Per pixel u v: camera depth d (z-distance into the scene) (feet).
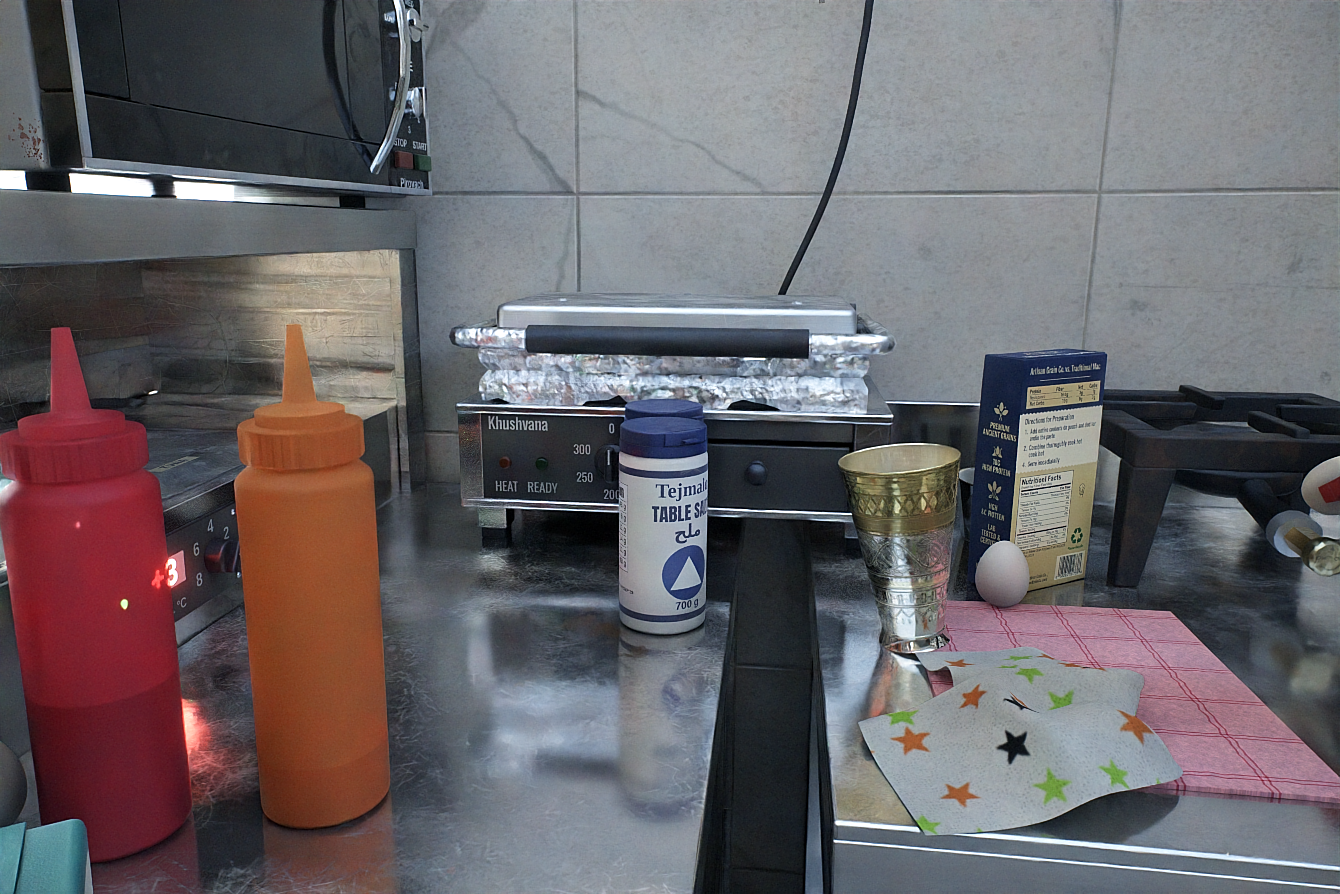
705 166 3.838
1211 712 2.168
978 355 3.861
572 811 1.830
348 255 3.974
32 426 1.560
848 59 3.692
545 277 4.011
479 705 2.231
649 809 1.836
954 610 2.726
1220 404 3.370
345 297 4.013
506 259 4.015
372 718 1.795
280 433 1.623
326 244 3.185
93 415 1.624
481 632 2.630
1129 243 3.706
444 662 2.450
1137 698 2.057
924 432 3.873
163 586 1.695
